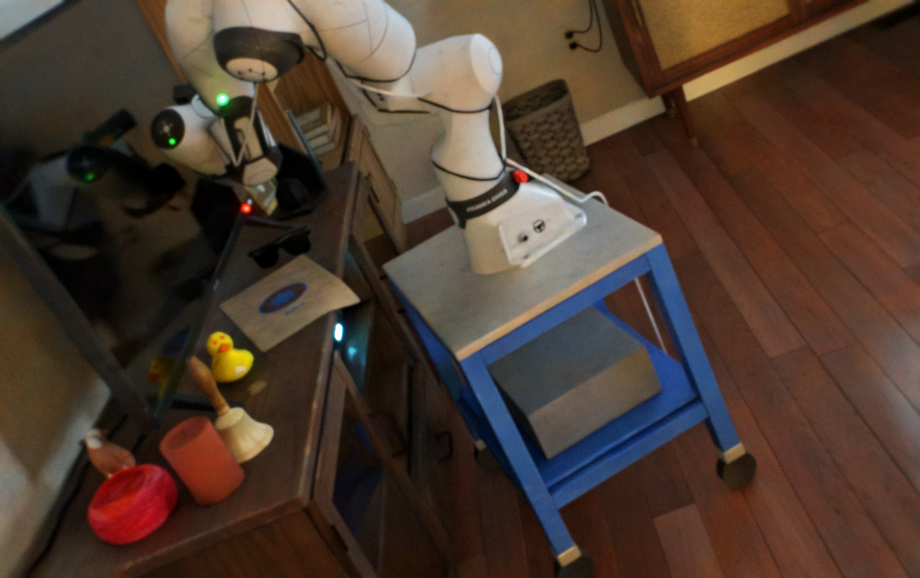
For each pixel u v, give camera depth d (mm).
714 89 3505
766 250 2485
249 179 1751
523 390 1798
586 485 1723
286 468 1350
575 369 1786
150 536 1351
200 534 1305
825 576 1612
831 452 1827
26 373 1630
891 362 1965
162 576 1348
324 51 1428
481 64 1563
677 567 1746
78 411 1722
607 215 1746
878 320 2086
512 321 1571
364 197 2351
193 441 1311
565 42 3410
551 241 1730
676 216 2831
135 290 1553
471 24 3371
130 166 1718
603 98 3508
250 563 1347
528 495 1688
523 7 3356
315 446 1401
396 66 1506
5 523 1452
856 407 1899
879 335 2045
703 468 1923
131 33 1974
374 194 2465
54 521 1500
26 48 1547
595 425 1777
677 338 1690
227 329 1854
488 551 1977
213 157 1822
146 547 1332
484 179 1670
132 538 1348
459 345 1574
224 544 1331
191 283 1761
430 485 1887
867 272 2241
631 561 1799
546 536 1752
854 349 2040
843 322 2126
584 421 1766
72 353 1774
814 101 3087
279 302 1857
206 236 1914
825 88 3132
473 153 1654
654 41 2982
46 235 1378
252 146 1679
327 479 1386
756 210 2673
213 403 1407
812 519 1716
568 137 3269
